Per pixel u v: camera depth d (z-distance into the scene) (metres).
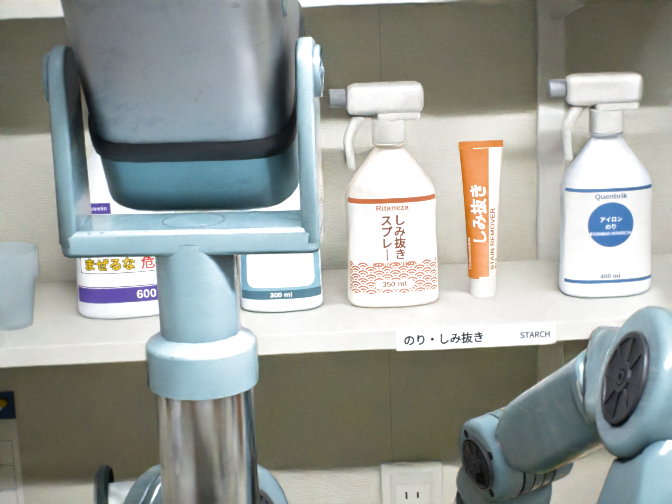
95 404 1.669
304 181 0.742
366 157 1.611
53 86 0.739
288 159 0.777
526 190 1.627
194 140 0.756
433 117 1.603
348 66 1.585
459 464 1.705
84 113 1.587
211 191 0.783
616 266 1.477
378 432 1.691
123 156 0.764
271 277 1.468
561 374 1.025
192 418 0.770
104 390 1.666
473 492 1.195
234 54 0.714
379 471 1.703
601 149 1.460
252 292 1.475
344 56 1.582
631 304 1.464
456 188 1.624
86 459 1.686
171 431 0.778
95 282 1.466
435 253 1.479
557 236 1.627
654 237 1.646
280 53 0.728
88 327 1.456
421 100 1.442
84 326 1.460
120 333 1.435
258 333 1.419
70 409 1.670
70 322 1.474
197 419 0.770
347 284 1.566
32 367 1.656
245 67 0.720
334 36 1.577
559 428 1.046
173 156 0.762
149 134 0.754
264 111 0.743
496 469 1.140
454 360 1.673
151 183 0.780
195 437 0.773
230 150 0.758
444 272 1.596
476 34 1.582
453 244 1.639
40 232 1.617
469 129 1.608
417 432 1.693
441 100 1.598
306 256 1.467
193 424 0.771
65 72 0.741
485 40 1.584
